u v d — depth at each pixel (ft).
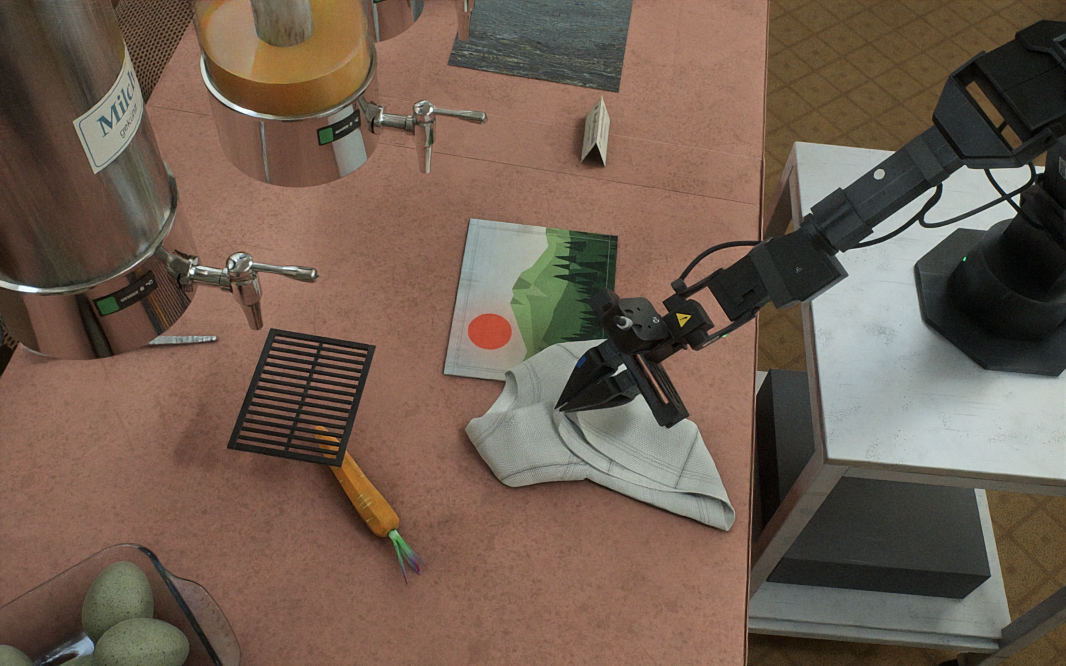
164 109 4.315
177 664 2.879
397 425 3.562
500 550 3.335
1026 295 3.695
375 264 3.947
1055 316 3.747
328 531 3.323
